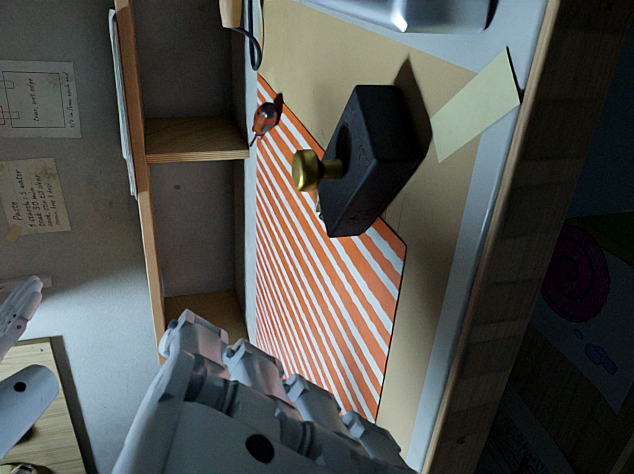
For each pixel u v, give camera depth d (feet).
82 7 2.593
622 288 1.593
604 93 0.646
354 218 1.055
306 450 0.346
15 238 3.090
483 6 0.660
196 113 3.040
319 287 1.577
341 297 1.376
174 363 0.324
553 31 0.580
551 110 0.635
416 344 0.977
